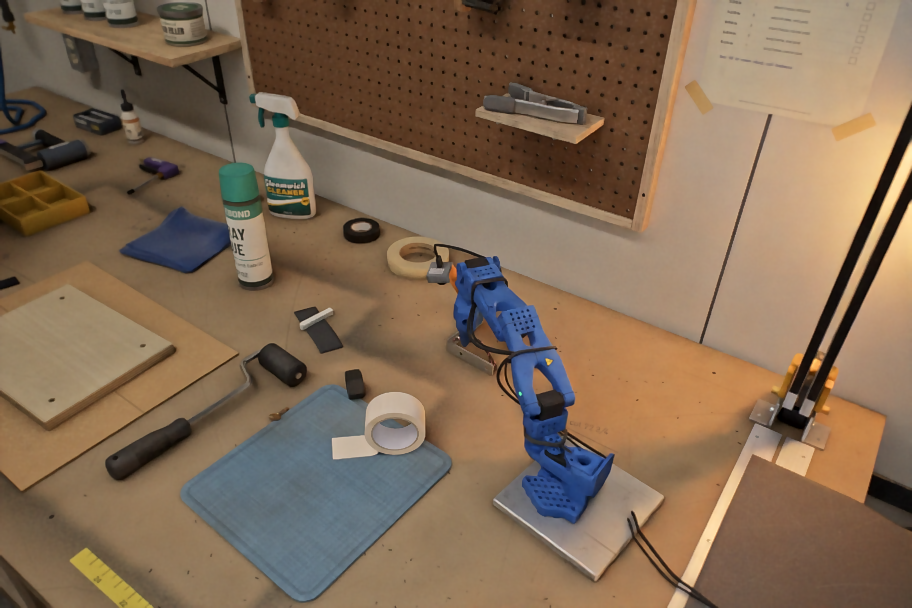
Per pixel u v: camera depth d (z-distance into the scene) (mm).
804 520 899
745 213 1051
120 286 1290
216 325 1208
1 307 1229
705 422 1044
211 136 1768
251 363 1129
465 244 1427
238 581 815
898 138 693
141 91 1854
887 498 1057
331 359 1141
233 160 1762
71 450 966
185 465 954
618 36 1008
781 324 1105
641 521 880
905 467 1100
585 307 1276
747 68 950
